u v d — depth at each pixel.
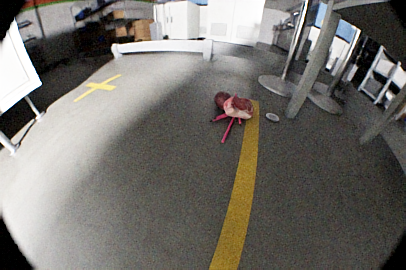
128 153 0.300
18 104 0.511
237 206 0.226
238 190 0.252
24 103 0.515
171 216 0.204
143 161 0.288
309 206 0.214
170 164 0.290
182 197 0.235
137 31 3.259
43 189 0.162
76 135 0.321
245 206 0.226
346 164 0.296
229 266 0.141
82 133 0.332
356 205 0.188
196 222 0.200
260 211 0.217
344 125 0.480
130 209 0.201
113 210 0.191
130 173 0.259
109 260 0.118
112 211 0.189
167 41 1.017
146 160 0.291
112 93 0.544
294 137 0.384
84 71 0.973
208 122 0.411
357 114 0.631
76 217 0.154
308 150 0.343
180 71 0.779
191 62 0.969
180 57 1.117
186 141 0.346
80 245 0.117
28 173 0.168
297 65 0.805
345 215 0.178
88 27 2.132
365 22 0.108
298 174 0.280
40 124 0.337
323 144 0.366
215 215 0.212
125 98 0.505
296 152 0.336
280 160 0.313
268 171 0.288
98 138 0.324
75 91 0.590
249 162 0.306
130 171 0.263
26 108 0.446
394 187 0.179
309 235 0.166
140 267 0.125
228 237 0.181
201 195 0.241
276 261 0.140
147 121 0.397
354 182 0.242
